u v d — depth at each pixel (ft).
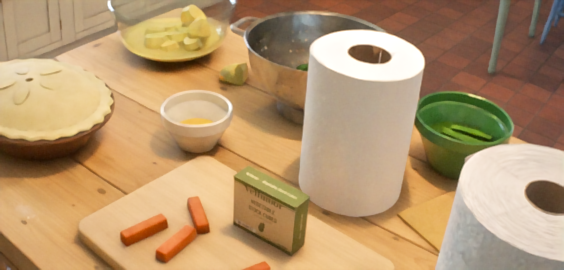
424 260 2.612
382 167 2.714
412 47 2.766
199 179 2.882
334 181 2.768
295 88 3.160
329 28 3.745
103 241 2.498
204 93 3.277
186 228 2.530
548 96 10.298
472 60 11.246
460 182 1.541
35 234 2.597
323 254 2.517
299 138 3.340
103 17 10.375
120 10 10.617
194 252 2.485
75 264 2.472
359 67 2.568
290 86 3.165
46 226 2.647
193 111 3.297
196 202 2.669
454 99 3.279
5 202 2.755
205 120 3.294
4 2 8.677
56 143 2.845
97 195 2.853
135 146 3.198
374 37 2.818
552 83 10.727
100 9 10.287
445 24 12.583
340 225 2.781
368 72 2.536
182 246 2.484
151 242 2.516
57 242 2.570
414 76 2.547
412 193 2.995
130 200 2.727
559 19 12.930
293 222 2.406
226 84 3.782
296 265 2.457
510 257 1.346
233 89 3.736
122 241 2.493
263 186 2.459
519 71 11.021
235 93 3.698
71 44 10.247
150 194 2.771
